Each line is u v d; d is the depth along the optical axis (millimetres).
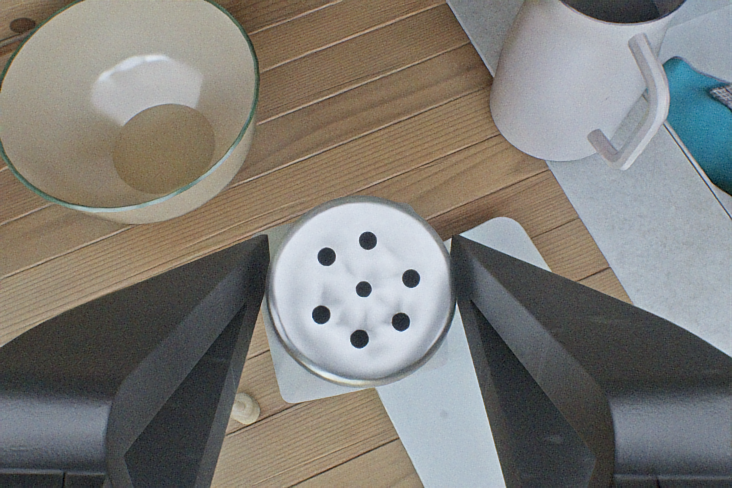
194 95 587
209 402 114
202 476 108
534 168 562
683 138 720
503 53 516
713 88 744
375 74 606
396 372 126
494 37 615
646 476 71
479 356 125
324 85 604
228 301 116
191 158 570
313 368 125
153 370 83
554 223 543
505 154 569
